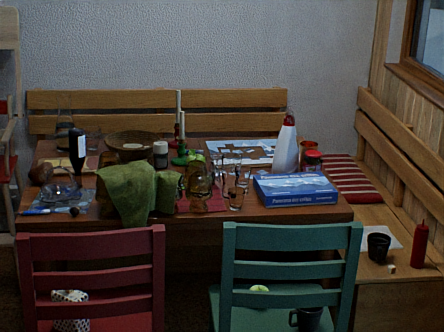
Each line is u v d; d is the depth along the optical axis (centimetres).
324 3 356.5
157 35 350.9
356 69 372.4
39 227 245.3
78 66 351.4
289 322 239.0
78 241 196.3
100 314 209.7
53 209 253.5
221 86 365.7
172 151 309.5
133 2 343.2
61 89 350.7
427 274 277.6
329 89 374.6
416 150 302.7
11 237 327.2
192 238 262.5
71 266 348.5
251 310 251.6
